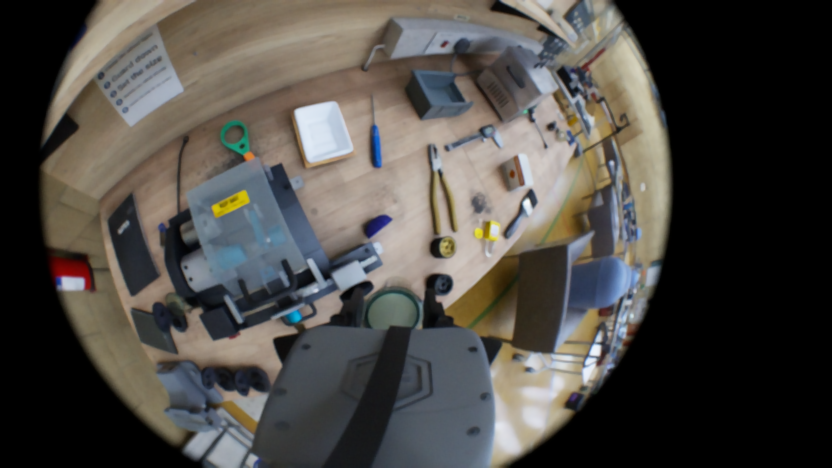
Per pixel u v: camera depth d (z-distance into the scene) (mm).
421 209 481
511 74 476
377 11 378
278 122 469
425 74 516
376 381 65
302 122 438
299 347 93
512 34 597
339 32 403
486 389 50
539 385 1139
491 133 576
